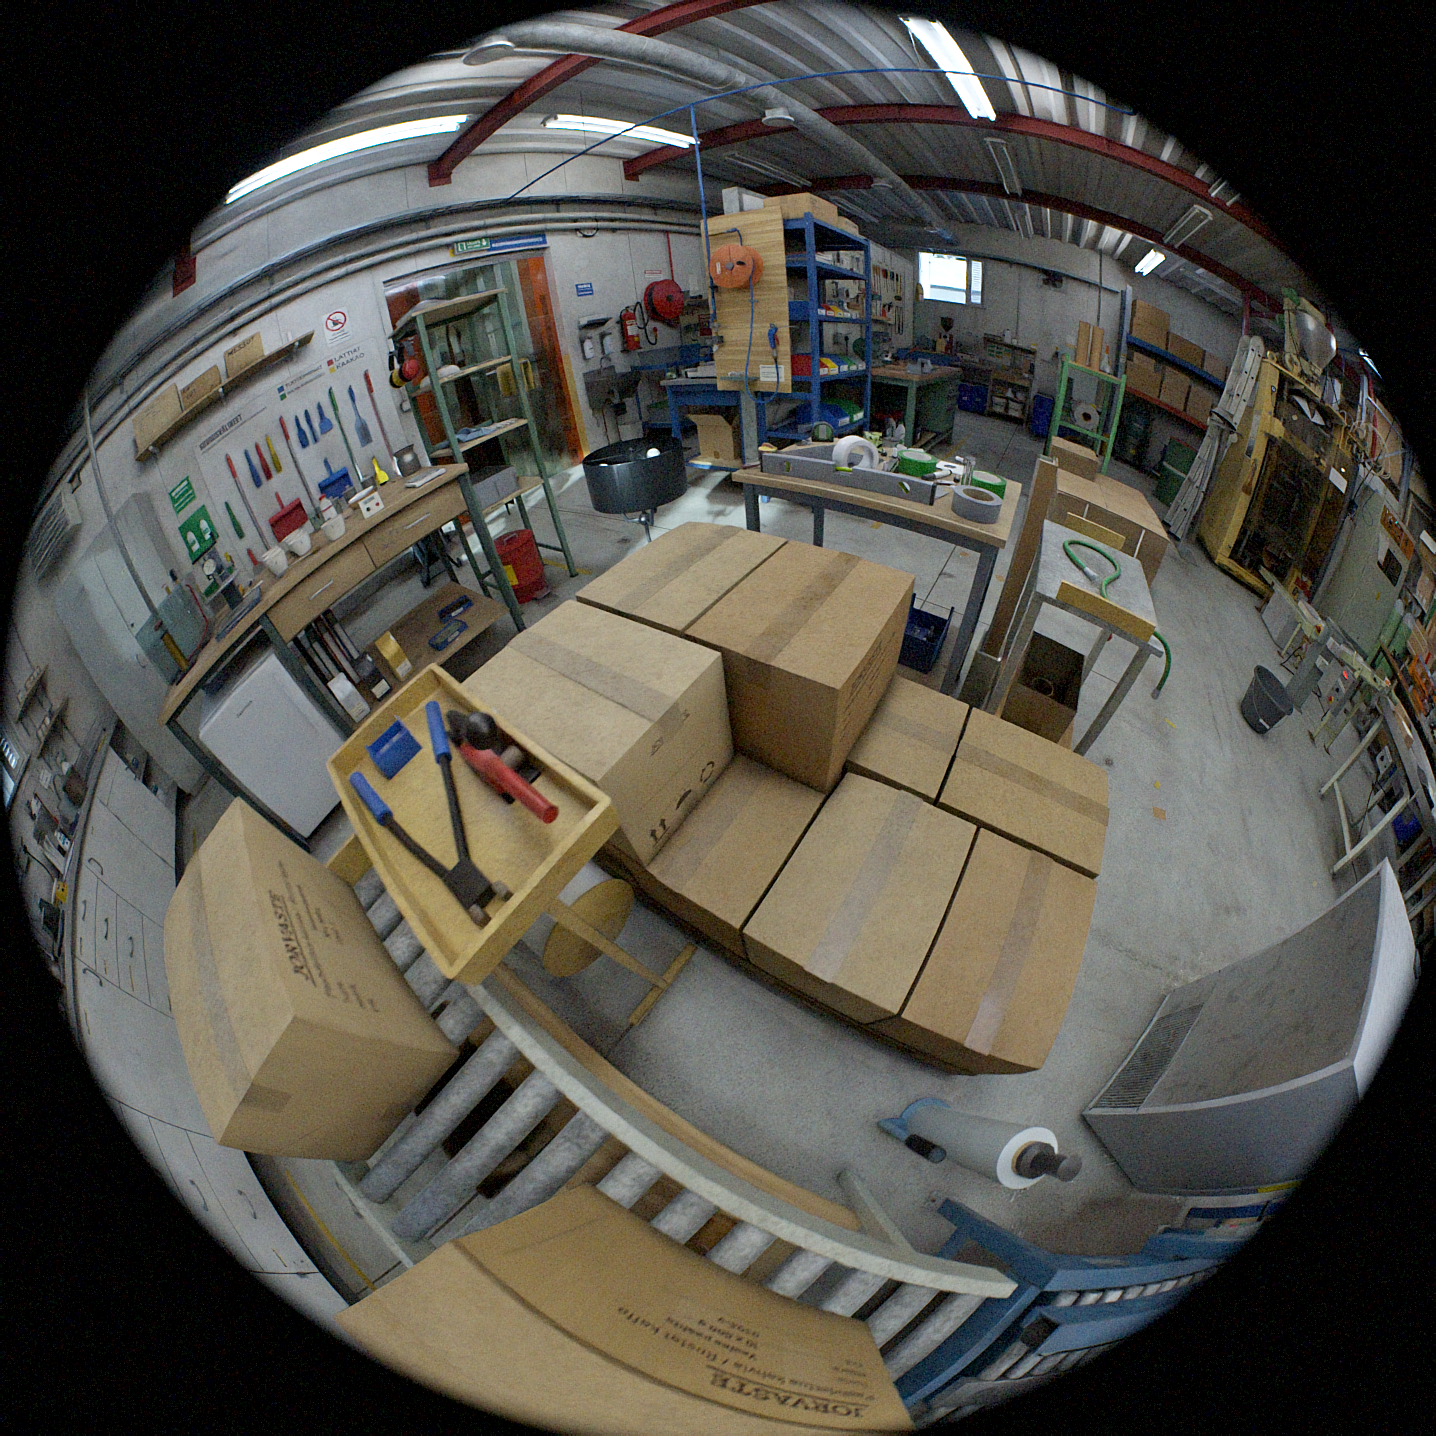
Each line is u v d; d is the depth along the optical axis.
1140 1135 0.394
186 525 1.120
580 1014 0.964
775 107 0.793
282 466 1.632
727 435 2.749
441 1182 0.279
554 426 4.829
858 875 0.749
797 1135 0.740
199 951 0.207
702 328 4.079
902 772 0.880
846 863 0.768
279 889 0.330
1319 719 1.172
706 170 2.352
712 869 0.782
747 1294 0.189
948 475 1.039
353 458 2.059
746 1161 0.548
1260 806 1.007
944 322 4.937
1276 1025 0.220
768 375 2.091
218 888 0.268
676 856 0.803
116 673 0.738
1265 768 1.109
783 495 1.061
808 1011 0.948
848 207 3.249
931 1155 0.410
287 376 1.285
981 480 0.905
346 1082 0.247
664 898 0.896
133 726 0.927
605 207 2.209
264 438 1.395
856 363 2.302
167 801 1.310
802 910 0.719
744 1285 0.207
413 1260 0.158
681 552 0.964
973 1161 0.393
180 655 0.678
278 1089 0.165
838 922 0.698
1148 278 2.052
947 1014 0.570
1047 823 0.762
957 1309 0.133
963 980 0.602
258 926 0.248
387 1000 0.376
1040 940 0.617
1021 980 0.579
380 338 1.712
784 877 0.762
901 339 3.527
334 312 1.263
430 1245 0.213
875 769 0.891
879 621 0.752
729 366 2.161
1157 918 0.901
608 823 0.477
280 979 0.219
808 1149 0.712
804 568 0.880
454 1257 0.095
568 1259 0.157
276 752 1.088
